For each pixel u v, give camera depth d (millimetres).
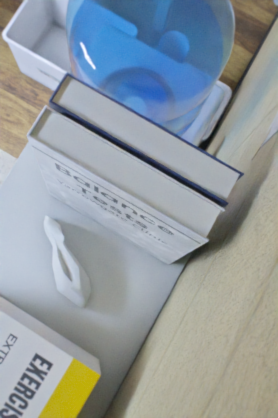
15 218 662
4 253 654
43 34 2264
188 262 662
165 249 572
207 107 1218
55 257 623
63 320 644
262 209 402
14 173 672
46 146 435
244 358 254
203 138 1857
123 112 447
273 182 418
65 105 445
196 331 393
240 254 391
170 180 439
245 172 605
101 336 644
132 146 443
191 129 1206
